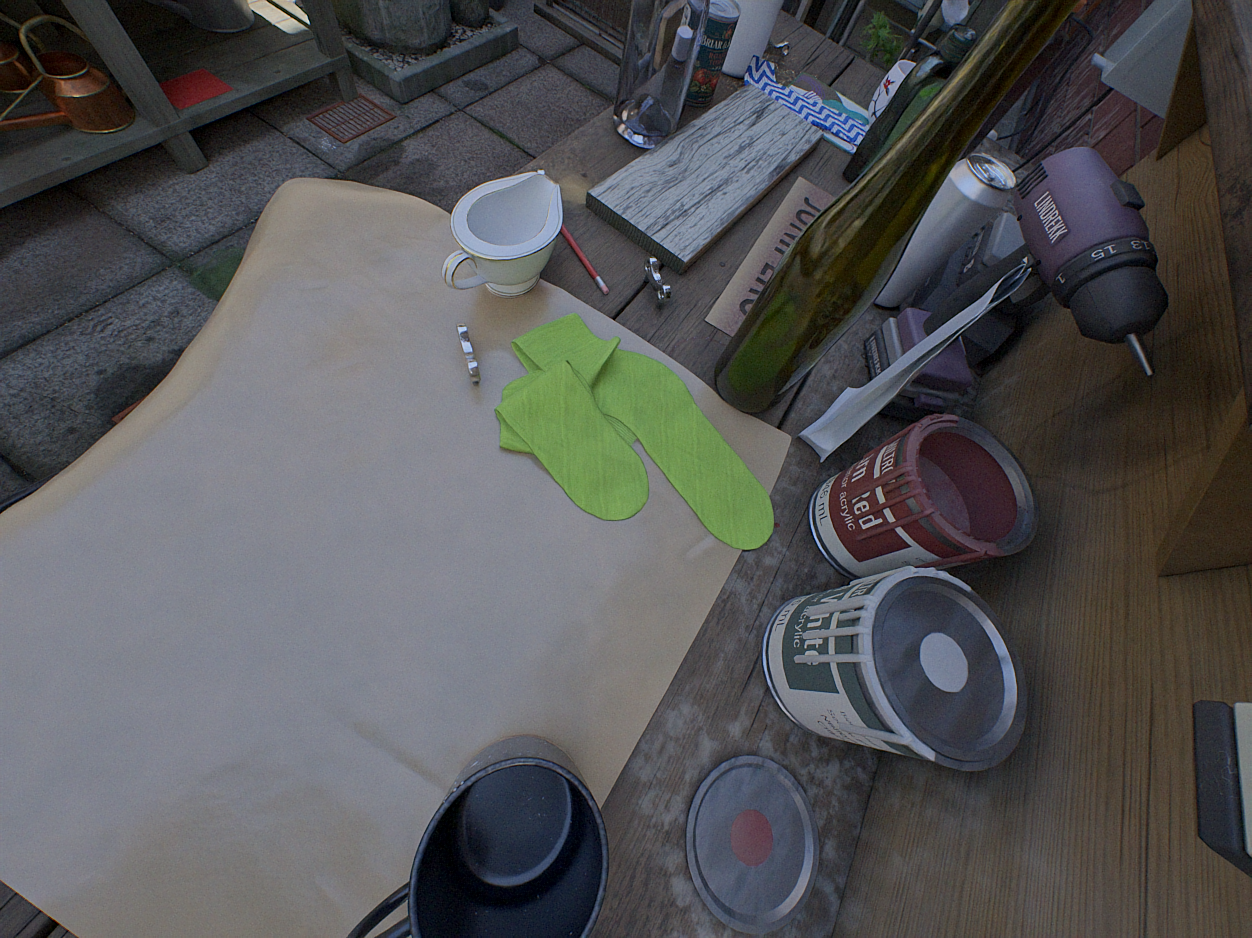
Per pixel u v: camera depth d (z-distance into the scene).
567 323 0.431
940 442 0.366
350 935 0.213
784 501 0.419
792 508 0.418
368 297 0.405
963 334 0.525
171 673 0.272
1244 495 0.198
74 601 0.275
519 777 0.285
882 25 1.242
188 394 0.337
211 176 1.441
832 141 0.689
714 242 0.536
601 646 0.332
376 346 0.388
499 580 0.335
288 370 0.362
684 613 0.356
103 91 1.199
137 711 0.262
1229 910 0.166
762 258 0.547
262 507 0.319
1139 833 0.198
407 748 0.283
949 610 0.273
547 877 0.266
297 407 0.352
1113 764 0.220
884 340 0.496
